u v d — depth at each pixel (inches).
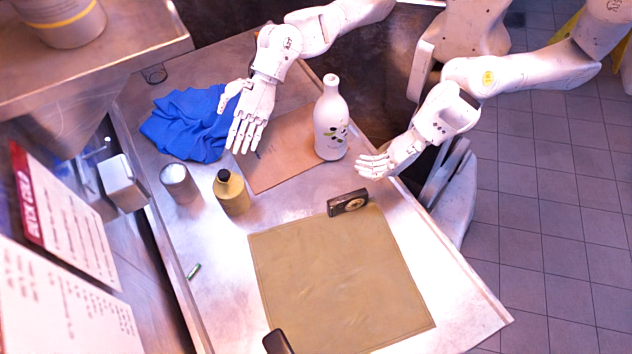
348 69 68.65
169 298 32.57
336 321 33.10
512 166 82.58
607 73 96.07
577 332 64.91
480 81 29.60
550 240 73.59
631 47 92.92
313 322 33.11
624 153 83.46
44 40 17.71
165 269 36.28
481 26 32.39
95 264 20.29
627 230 74.18
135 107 46.91
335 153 40.35
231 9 63.52
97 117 21.81
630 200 77.52
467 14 32.27
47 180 19.56
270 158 42.12
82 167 25.54
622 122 87.90
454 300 33.78
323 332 32.66
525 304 67.55
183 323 33.05
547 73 32.72
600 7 26.29
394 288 34.43
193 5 64.60
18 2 15.97
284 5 60.58
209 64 50.51
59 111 20.39
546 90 93.70
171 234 37.90
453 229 59.30
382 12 40.88
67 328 14.75
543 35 104.16
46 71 17.35
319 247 36.67
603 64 97.75
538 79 32.67
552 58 32.79
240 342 32.49
